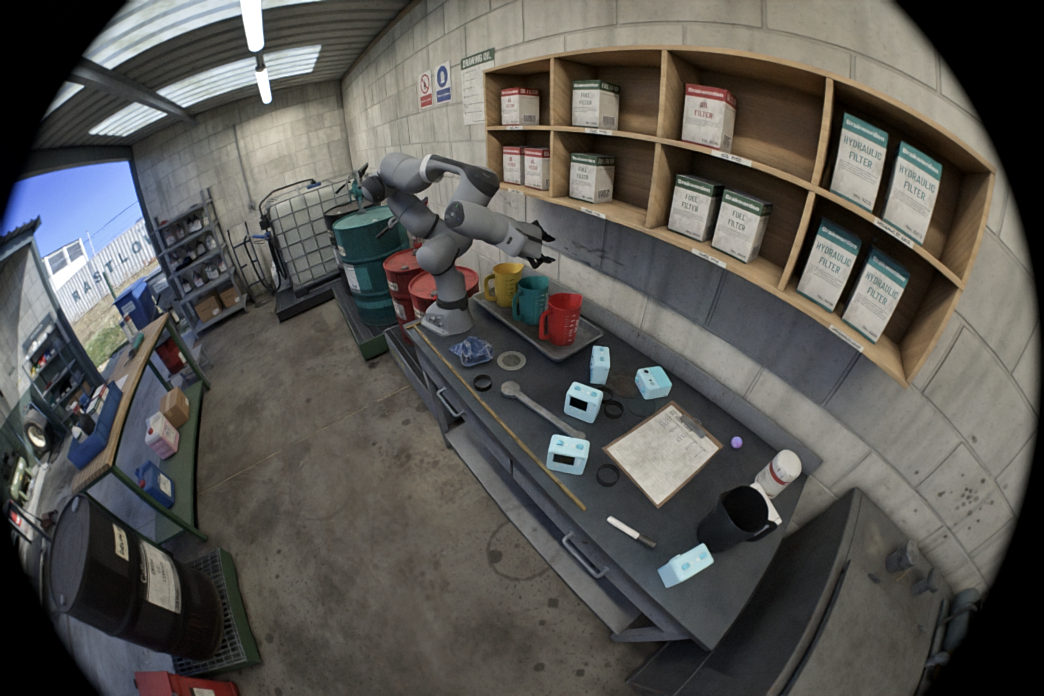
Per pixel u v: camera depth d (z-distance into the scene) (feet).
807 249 1.690
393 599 3.958
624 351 3.771
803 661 0.843
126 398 3.048
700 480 2.437
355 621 3.584
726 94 1.327
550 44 2.466
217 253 9.608
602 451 2.751
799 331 2.040
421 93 4.927
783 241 1.845
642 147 2.481
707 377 3.055
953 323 0.684
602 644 3.399
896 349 1.166
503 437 2.904
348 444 6.227
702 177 2.178
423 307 5.257
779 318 2.174
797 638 1.031
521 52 2.810
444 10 3.122
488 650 3.421
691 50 1.182
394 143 7.029
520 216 4.545
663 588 1.793
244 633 2.715
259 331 9.720
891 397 1.349
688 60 1.406
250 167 8.697
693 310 2.952
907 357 0.996
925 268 0.817
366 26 4.324
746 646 1.508
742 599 1.580
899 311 1.131
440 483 5.623
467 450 5.581
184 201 7.314
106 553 1.094
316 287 10.896
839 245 1.220
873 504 1.518
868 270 1.095
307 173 10.572
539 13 2.236
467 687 2.949
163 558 2.222
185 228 7.936
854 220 1.237
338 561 4.338
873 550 1.209
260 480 5.357
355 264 7.039
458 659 3.293
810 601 1.245
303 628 3.299
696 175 2.214
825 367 1.904
